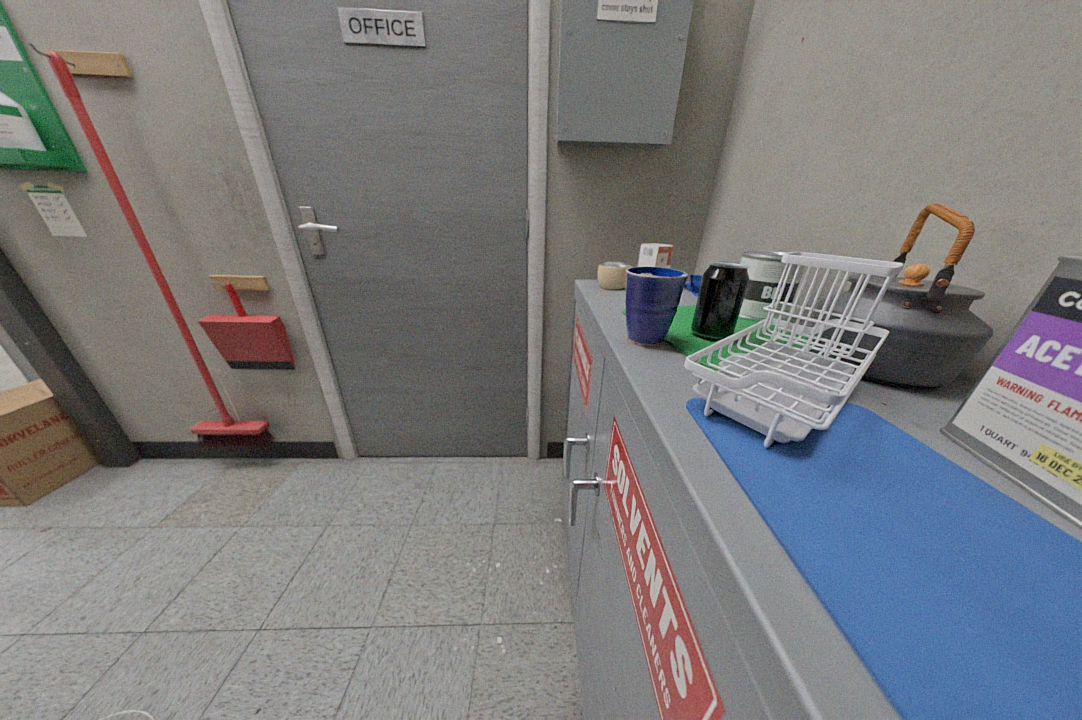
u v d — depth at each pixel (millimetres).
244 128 892
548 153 953
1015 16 373
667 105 836
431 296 1128
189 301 1106
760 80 800
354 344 1196
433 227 1032
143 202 974
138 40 818
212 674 763
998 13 387
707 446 276
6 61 823
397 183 975
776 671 148
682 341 492
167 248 1031
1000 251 382
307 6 803
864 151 543
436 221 1024
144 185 955
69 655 787
